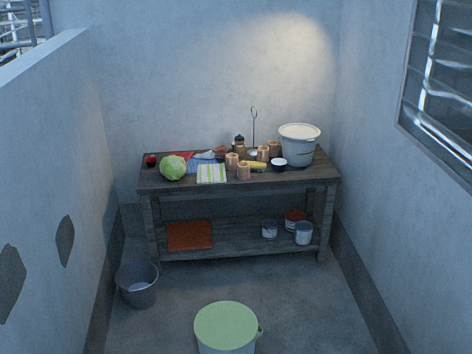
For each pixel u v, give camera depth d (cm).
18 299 128.6
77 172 209.5
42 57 166.0
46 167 165.3
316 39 258.2
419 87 168.5
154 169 267.2
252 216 323.4
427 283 169.2
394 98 191.5
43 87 165.1
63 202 184.2
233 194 315.6
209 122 282.7
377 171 218.4
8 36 728.7
